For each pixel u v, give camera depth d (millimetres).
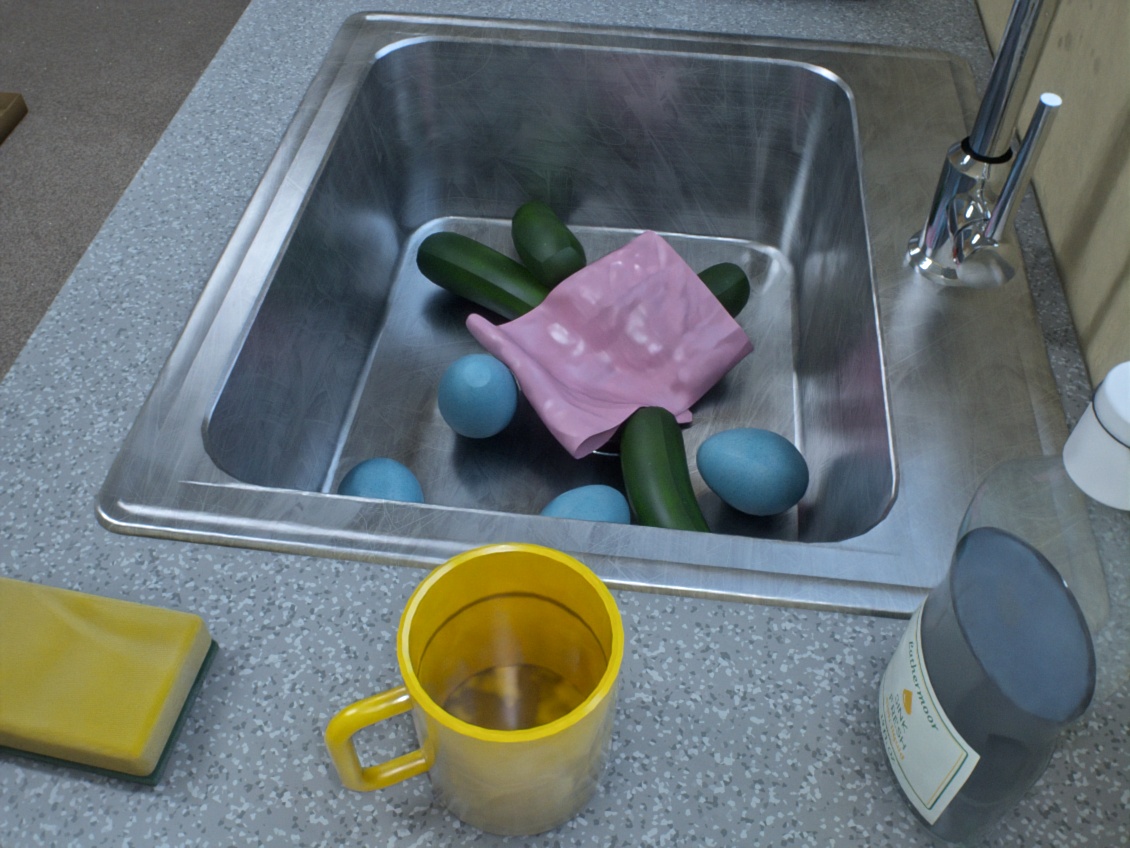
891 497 544
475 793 395
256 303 636
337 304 774
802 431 793
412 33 849
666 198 925
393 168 890
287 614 495
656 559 514
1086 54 656
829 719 461
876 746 453
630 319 803
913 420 574
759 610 498
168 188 714
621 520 686
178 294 643
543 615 436
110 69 2545
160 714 432
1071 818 431
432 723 366
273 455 669
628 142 891
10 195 2209
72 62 2569
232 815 431
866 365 639
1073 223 657
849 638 488
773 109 853
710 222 936
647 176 912
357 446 786
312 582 507
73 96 2465
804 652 483
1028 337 616
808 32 859
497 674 469
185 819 430
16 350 1900
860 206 711
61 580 506
